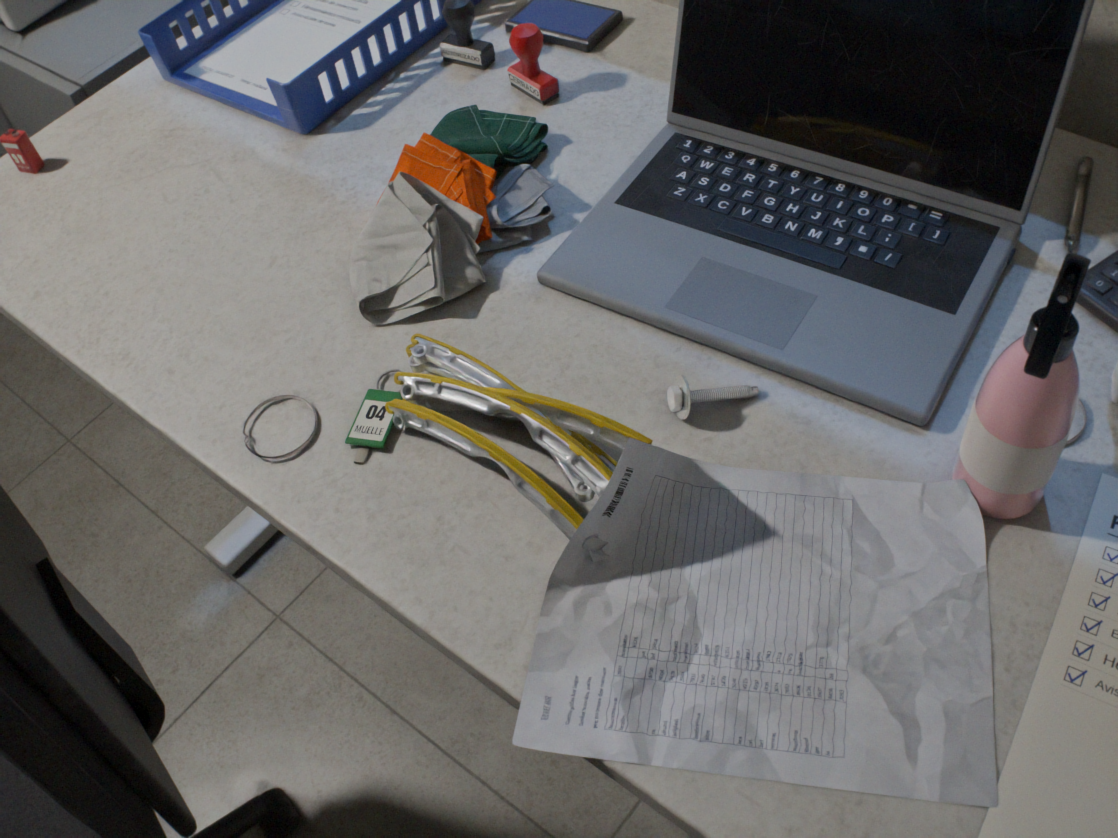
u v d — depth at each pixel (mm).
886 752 574
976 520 652
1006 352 581
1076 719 569
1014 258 798
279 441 775
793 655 618
